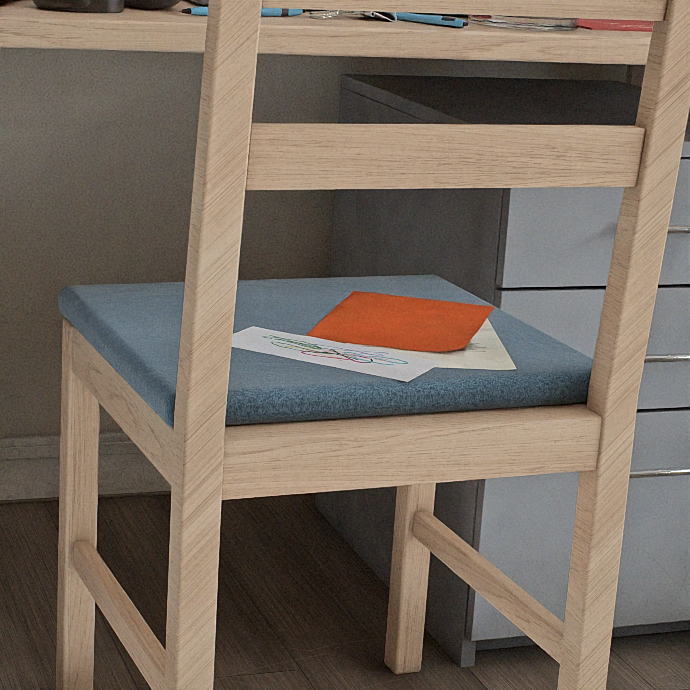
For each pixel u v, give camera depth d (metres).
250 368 1.516
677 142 1.470
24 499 2.464
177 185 2.433
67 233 2.400
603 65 2.600
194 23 1.612
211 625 1.453
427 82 2.325
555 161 1.441
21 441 2.442
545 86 2.368
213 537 1.432
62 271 2.412
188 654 1.452
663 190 1.483
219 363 1.387
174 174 2.428
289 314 1.709
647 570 2.061
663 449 2.023
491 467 1.521
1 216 2.363
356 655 2.049
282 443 1.438
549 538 2.004
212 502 1.424
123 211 2.418
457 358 1.587
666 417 2.013
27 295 2.404
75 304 1.713
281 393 1.465
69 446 1.778
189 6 1.786
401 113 2.158
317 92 2.465
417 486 1.947
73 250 2.409
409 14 1.767
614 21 1.924
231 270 1.360
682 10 1.423
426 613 2.129
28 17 1.562
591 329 1.949
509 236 1.885
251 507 2.503
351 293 1.808
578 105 2.183
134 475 2.511
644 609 2.075
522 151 1.426
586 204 1.905
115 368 1.578
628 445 1.566
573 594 1.612
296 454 1.446
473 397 1.533
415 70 2.504
